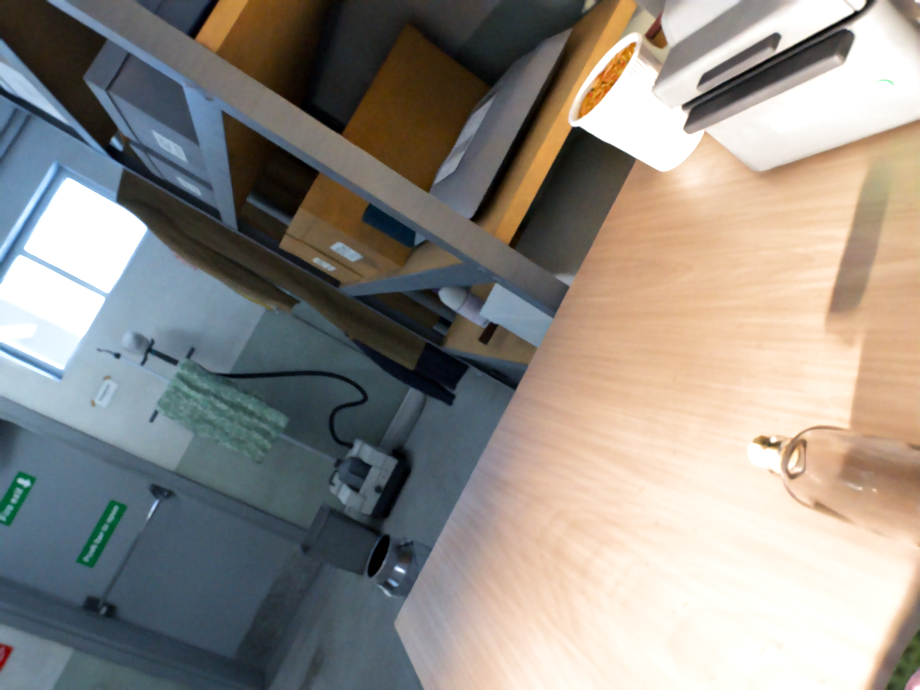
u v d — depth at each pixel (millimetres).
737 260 447
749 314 409
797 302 377
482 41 1066
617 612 379
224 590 3778
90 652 3359
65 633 3313
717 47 380
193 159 1116
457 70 1118
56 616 3345
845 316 342
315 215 1048
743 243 450
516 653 441
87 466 3494
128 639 3488
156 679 3495
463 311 1627
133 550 3600
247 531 3798
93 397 3299
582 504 462
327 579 3750
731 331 416
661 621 347
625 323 535
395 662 2521
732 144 448
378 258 1131
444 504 2867
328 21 1237
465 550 578
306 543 3379
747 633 299
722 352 413
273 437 3267
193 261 1893
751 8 366
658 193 599
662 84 428
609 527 424
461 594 545
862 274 346
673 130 568
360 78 1447
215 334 3472
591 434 497
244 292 1951
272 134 637
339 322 2026
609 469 455
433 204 688
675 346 460
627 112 555
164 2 950
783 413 346
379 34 1216
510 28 994
